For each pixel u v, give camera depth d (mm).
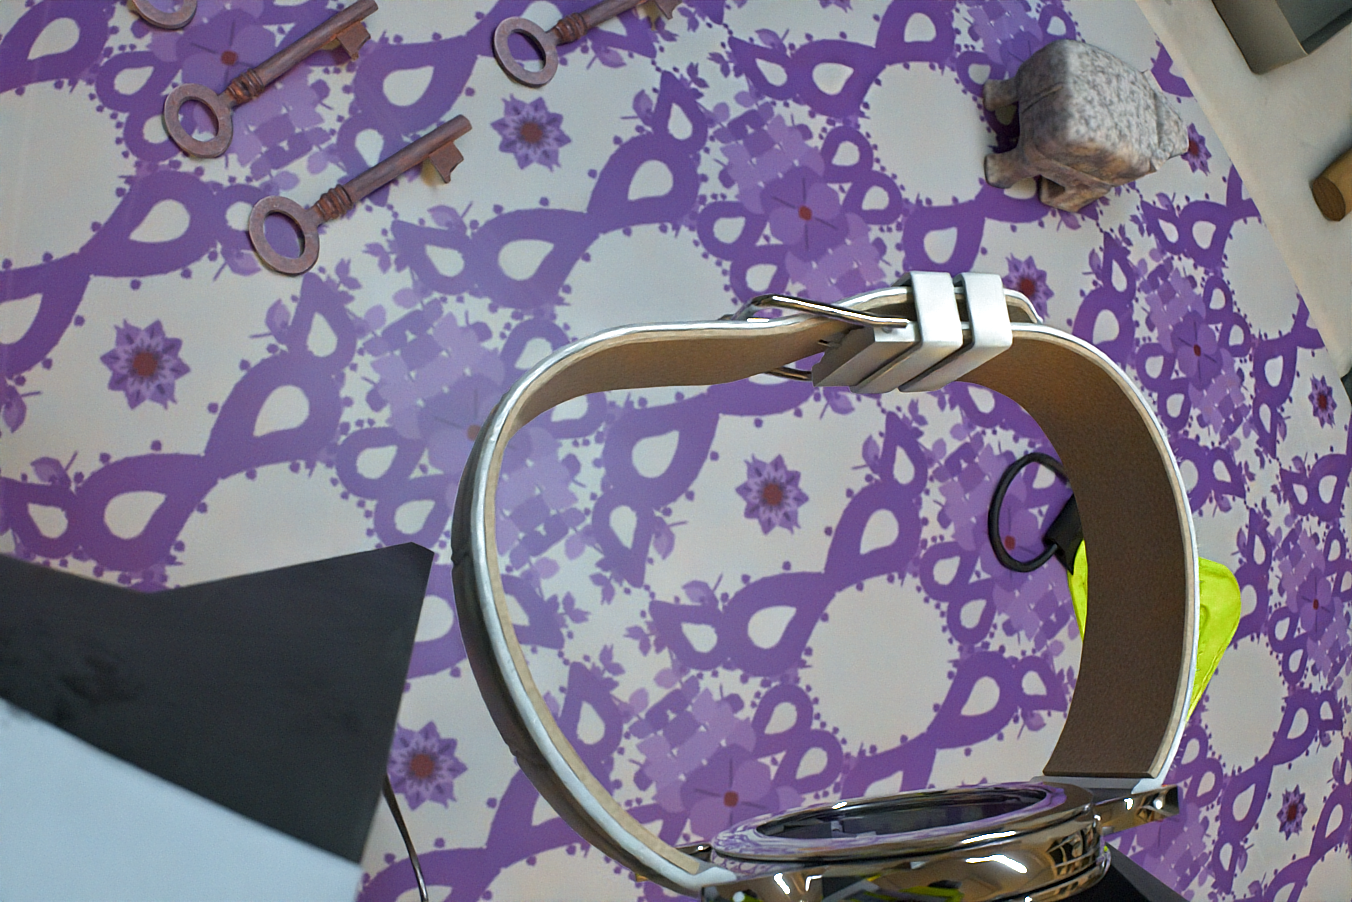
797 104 428
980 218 454
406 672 73
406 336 363
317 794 52
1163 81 512
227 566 334
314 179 358
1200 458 485
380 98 370
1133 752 105
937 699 418
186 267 340
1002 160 451
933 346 107
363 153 365
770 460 404
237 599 70
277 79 357
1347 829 507
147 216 337
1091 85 407
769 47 427
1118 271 480
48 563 314
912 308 110
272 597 74
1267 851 480
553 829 360
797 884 86
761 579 397
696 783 379
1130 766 104
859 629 409
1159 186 499
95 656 52
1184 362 489
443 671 354
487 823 353
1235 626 480
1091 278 473
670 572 386
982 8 472
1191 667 105
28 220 323
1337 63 687
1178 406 484
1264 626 491
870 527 416
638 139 402
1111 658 117
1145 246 489
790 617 400
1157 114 423
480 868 350
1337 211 631
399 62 373
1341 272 645
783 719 394
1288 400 517
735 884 85
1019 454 445
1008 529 439
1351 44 702
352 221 361
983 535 434
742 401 403
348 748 57
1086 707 118
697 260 404
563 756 88
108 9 338
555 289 384
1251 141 624
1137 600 115
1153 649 110
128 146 337
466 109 380
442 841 347
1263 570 495
